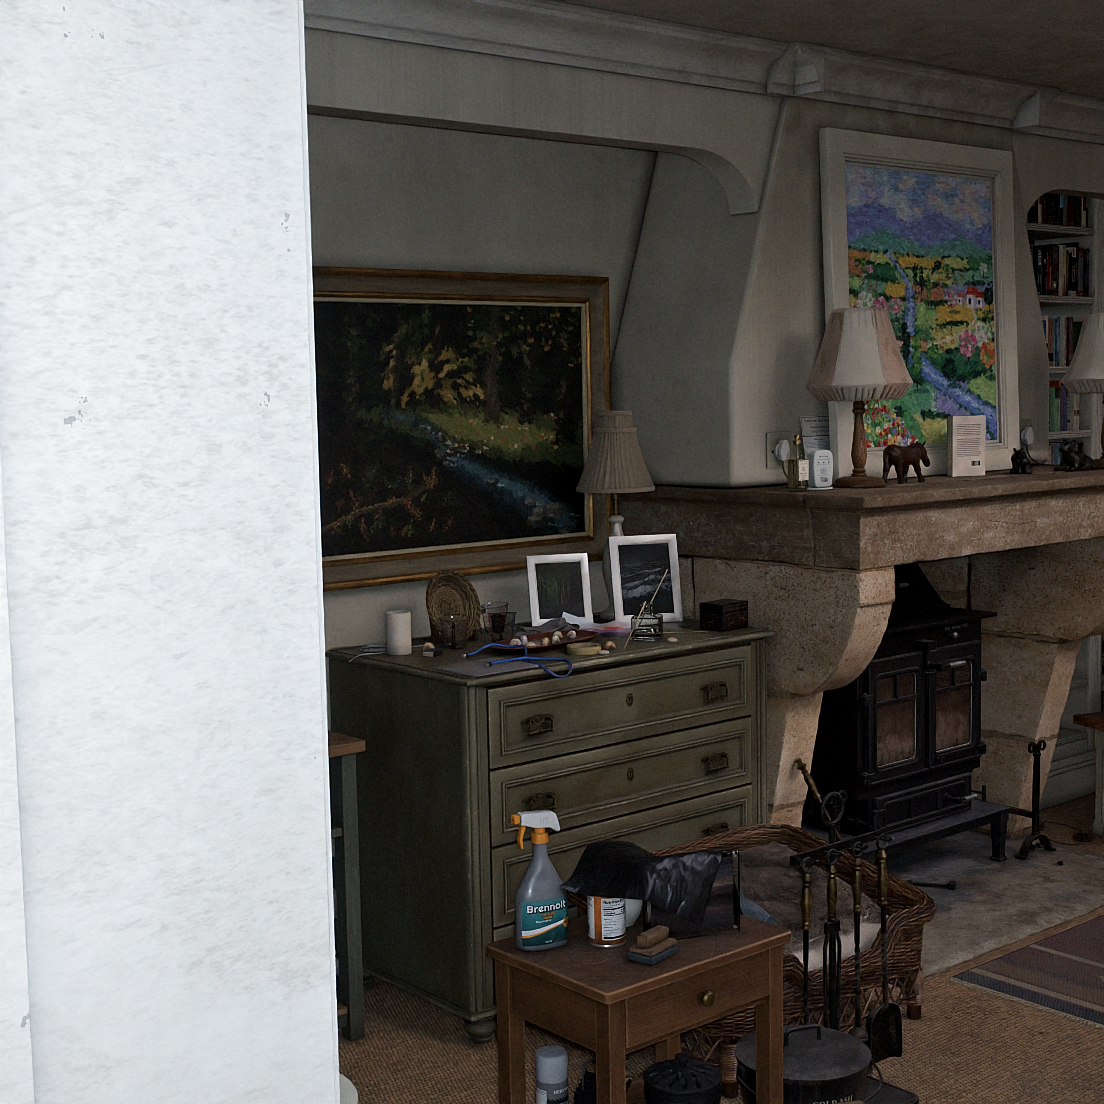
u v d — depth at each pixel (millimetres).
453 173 4845
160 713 1073
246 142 1087
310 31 3897
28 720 1015
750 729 4810
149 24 1038
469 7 4102
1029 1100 3845
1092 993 4492
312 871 1158
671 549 5021
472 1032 4219
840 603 4650
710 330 4971
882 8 4374
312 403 1140
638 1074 4033
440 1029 4341
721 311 4954
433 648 4491
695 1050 4172
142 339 1048
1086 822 6231
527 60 4327
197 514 1082
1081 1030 4251
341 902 4251
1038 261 6253
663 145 4685
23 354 998
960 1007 4422
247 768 1118
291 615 1133
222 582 1097
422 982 4366
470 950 4186
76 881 1043
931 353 5407
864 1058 3434
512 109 4305
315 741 1153
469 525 4944
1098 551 5619
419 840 4323
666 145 4686
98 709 1045
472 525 4951
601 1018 2950
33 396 1004
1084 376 5545
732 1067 3874
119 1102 1072
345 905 4237
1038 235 6442
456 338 4867
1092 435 6547
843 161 5072
